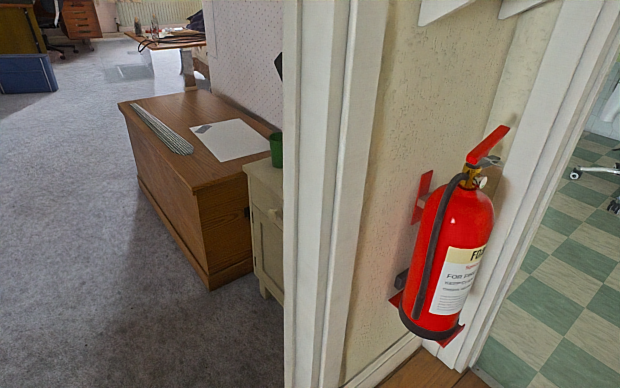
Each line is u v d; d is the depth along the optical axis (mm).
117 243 1711
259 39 1611
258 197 1185
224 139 1534
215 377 1181
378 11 489
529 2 661
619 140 3068
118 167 2324
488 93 830
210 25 1960
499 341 1342
